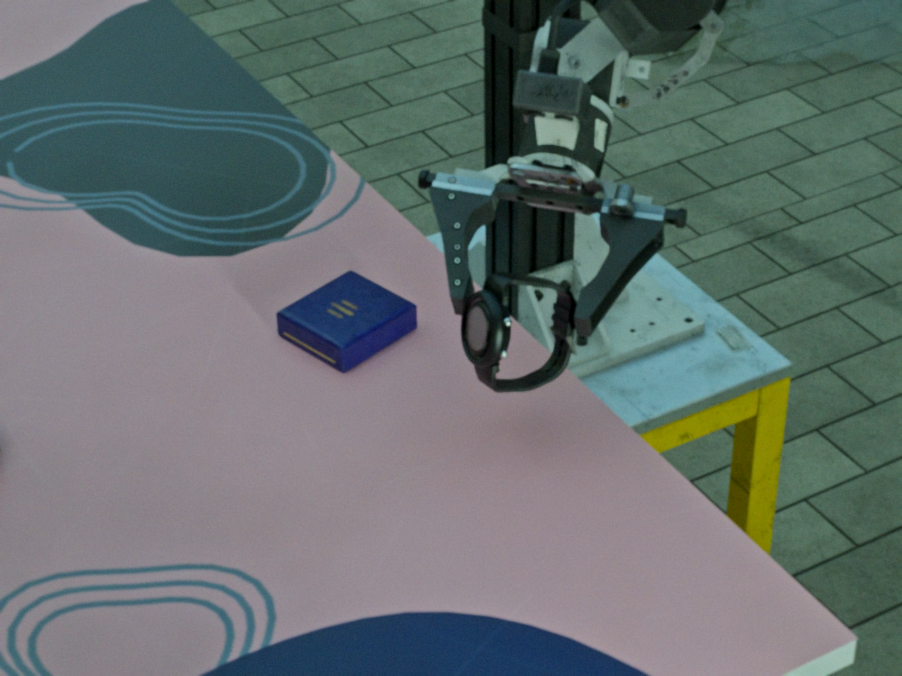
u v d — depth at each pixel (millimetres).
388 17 3341
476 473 1178
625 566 1105
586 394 1244
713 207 2791
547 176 1185
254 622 1071
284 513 1149
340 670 1039
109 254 1395
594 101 1200
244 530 1137
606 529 1133
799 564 2145
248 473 1181
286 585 1096
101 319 1325
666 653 1046
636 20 1189
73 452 1202
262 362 1279
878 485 2258
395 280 1360
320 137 2985
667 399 1636
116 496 1165
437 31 3292
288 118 1564
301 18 3343
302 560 1114
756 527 1781
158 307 1336
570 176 1177
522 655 1046
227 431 1217
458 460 1189
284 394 1249
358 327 1272
